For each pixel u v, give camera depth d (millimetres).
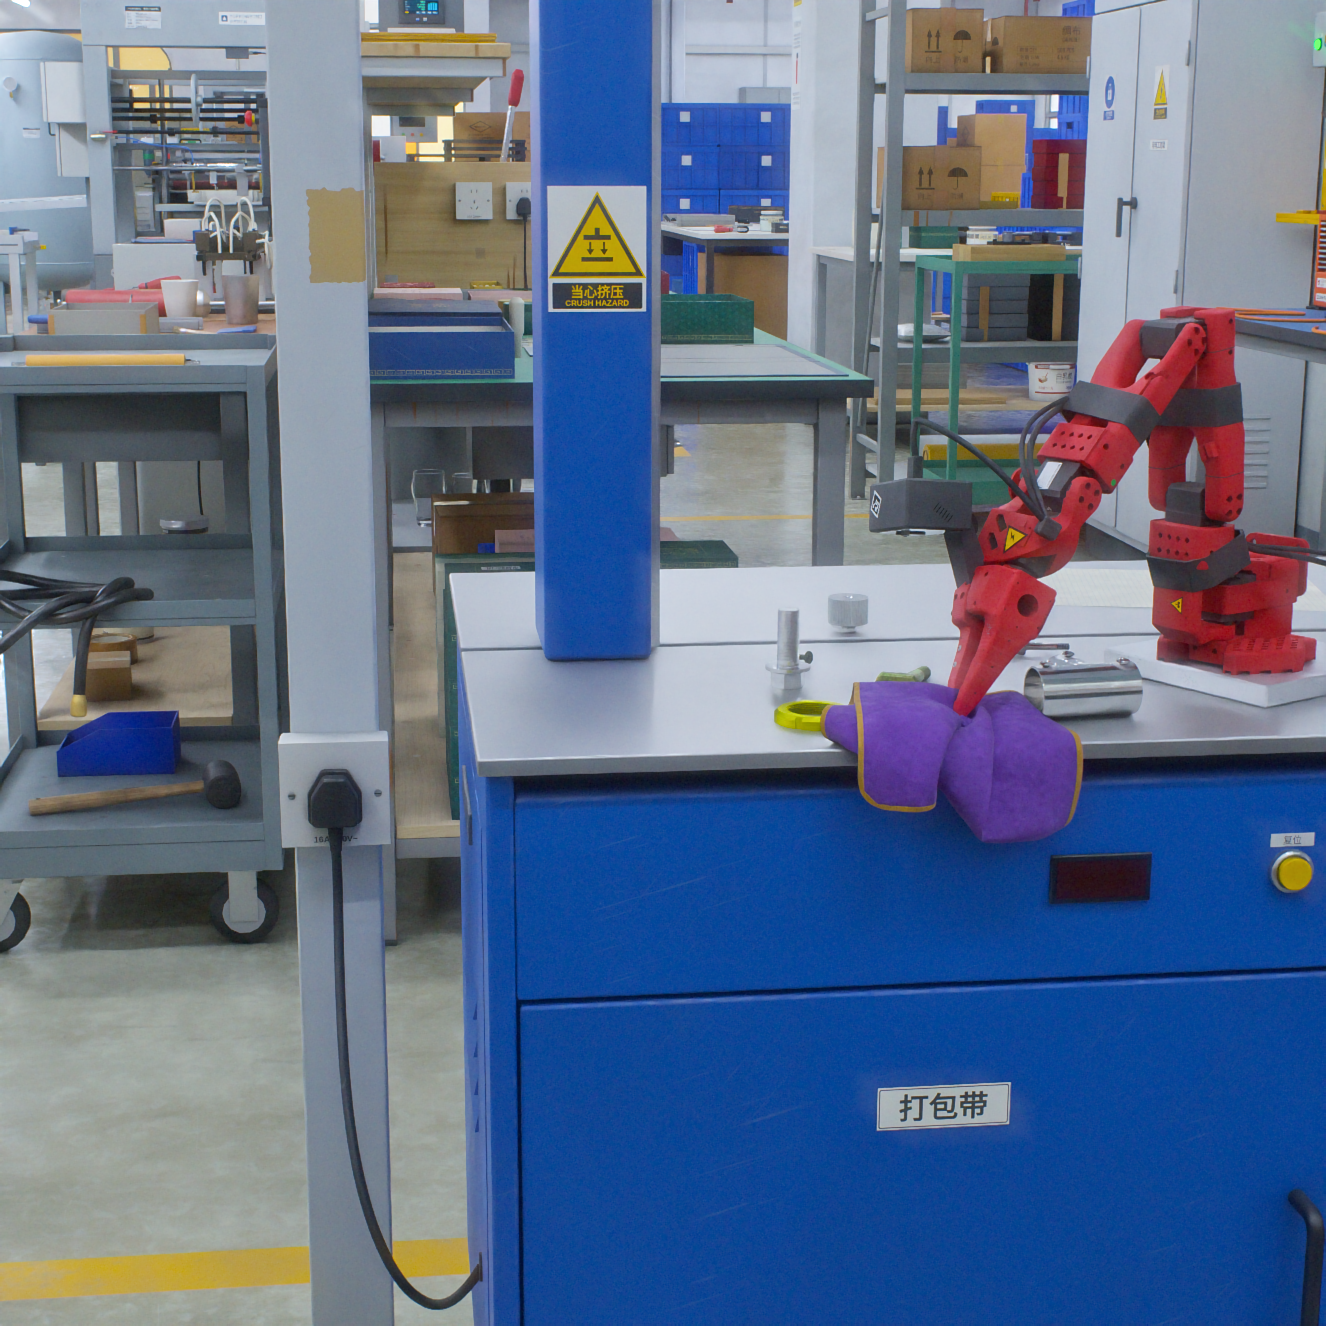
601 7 1524
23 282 13208
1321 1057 1484
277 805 3128
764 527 6951
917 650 1667
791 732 1423
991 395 8943
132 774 3470
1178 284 5583
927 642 1696
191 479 5554
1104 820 1429
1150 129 5747
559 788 1402
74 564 3464
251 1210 2388
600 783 1414
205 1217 2372
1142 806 1430
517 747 1384
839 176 9512
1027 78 6885
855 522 7055
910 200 6980
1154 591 1533
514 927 1397
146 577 3356
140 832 3112
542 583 1625
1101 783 1424
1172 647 1557
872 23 7216
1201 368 1472
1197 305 5599
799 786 1409
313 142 1670
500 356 3051
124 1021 2916
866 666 1613
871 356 9702
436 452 6352
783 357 3390
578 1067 1420
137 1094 2686
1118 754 1407
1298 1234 1512
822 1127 1451
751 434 9384
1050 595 1398
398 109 5185
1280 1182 1502
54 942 3212
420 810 3246
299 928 1805
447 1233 2338
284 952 3174
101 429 3705
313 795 1722
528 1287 1450
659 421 1628
